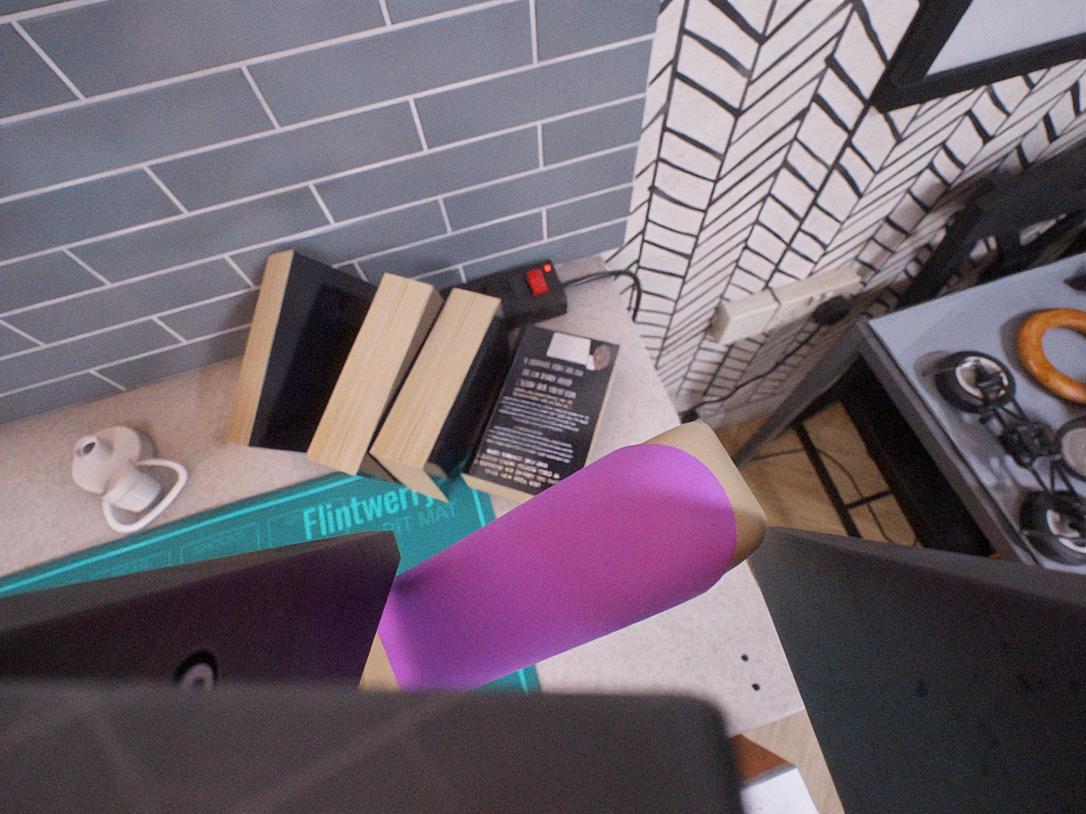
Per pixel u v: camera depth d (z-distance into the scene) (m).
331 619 0.093
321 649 0.089
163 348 0.538
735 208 0.630
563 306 0.570
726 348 1.005
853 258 0.839
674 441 0.095
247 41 0.325
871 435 0.978
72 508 0.521
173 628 0.057
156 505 0.518
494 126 0.430
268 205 0.430
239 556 0.082
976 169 0.720
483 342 0.461
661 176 0.544
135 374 0.557
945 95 0.538
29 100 0.317
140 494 0.481
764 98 0.495
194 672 0.059
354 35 0.342
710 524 0.088
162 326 0.511
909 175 0.682
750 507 0.096
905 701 0.065
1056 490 0.609
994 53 0.518
